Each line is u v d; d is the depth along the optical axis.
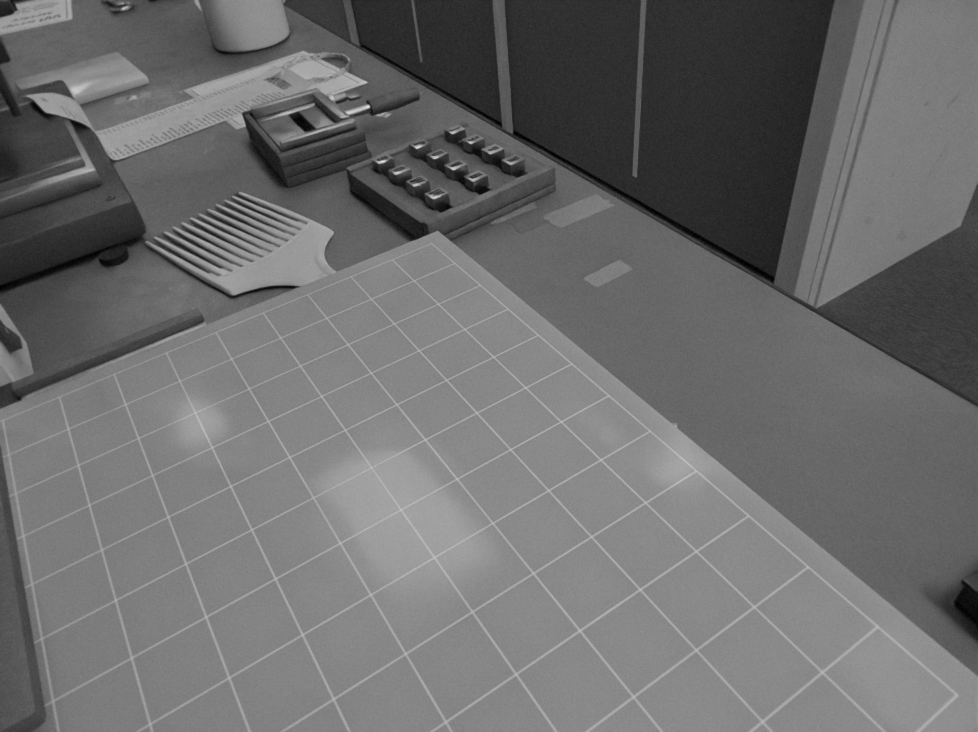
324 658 0.219
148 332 0.341
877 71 1.377
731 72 1.669
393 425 0.288
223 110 0.639
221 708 0.210
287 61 0.719
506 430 0.281
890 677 0.200
